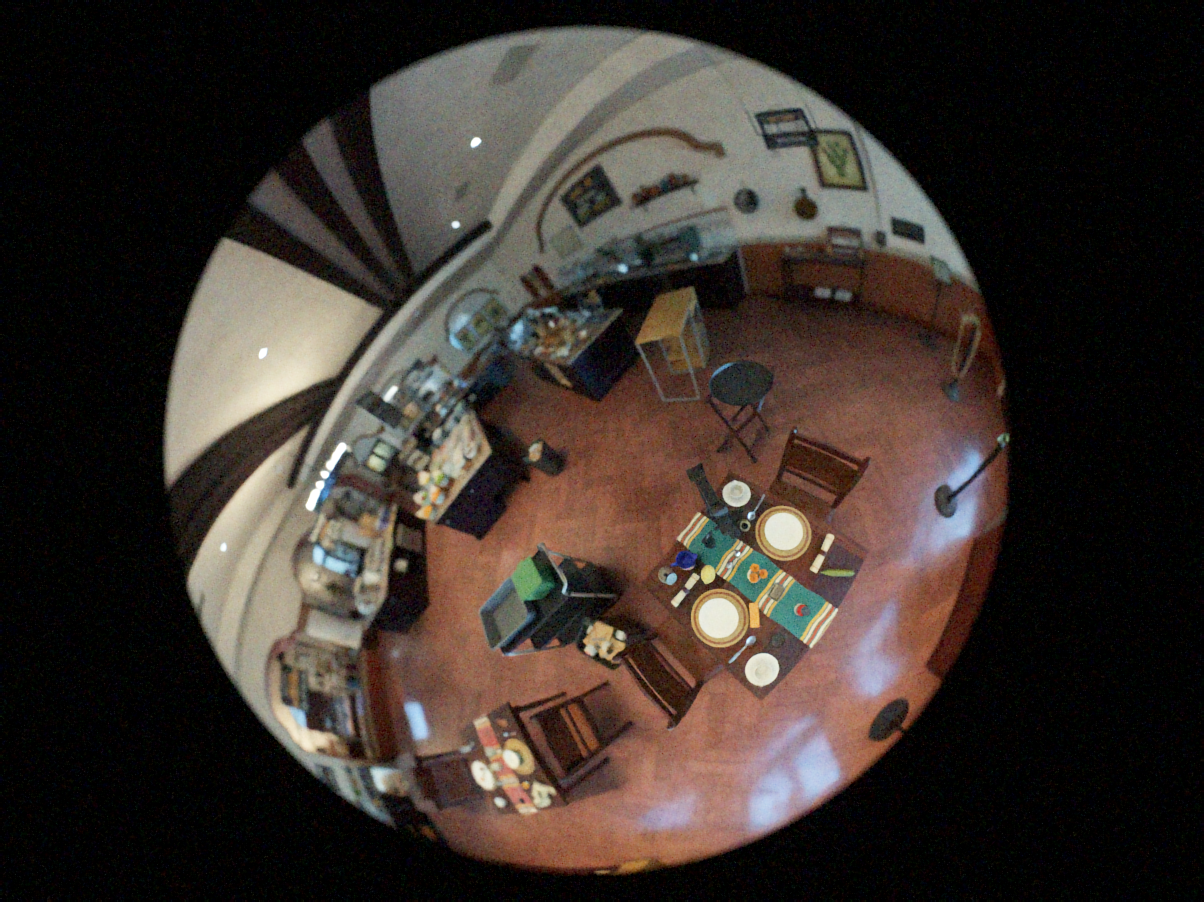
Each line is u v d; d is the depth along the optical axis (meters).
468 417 4.223
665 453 2.480
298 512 4.244
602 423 3.361
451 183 1.868
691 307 2.214
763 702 0.859
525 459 2.973
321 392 3.158
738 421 2.163
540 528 2.918
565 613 1.602
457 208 2.742
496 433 5.007
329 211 0.612
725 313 3.147
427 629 3.047
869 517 1.055
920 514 0.733
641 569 1.950
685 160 1.736
